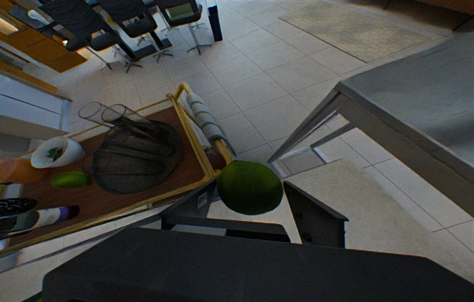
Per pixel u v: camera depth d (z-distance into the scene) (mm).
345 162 175
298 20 1769
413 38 1295
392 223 143
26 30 1956
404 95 163
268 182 103
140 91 1825
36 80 2088
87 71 2379
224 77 1607
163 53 2004
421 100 157
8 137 1474
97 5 1541
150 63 2070
